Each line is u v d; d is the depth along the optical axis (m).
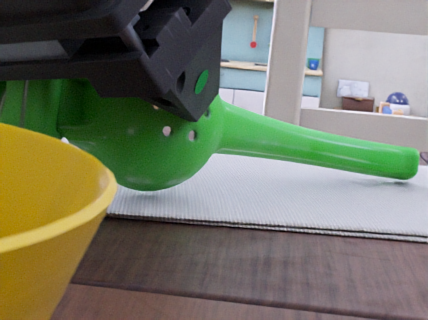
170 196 0.395
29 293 0.113
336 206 0.404
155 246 0.324
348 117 0.774
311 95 4.456
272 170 0.479
